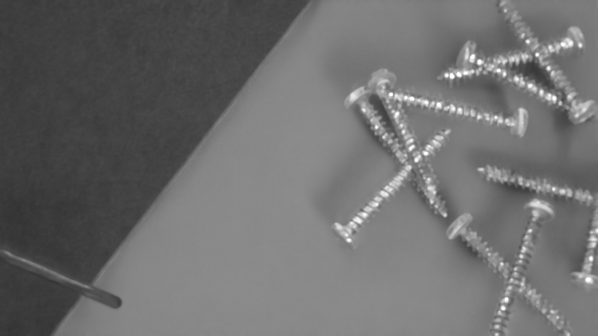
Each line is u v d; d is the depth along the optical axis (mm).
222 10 402
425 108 383
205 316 371
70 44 397
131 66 395
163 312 372
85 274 371
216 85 393
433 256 378
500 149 391
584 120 394
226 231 381
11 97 391
